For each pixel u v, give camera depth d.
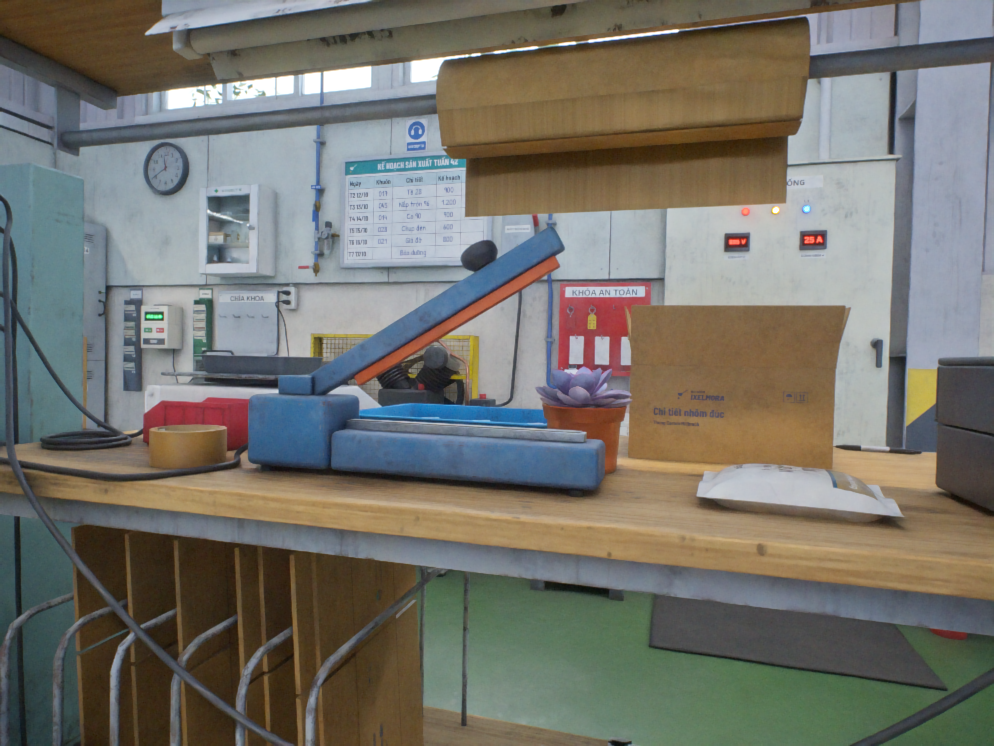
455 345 3.254
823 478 0.642
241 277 3.767
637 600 2.615
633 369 1.002
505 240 3.180
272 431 0.796
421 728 1.241
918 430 2.535
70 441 0.942
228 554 1.034
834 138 2.865
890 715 1.789
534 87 0.733
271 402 0.796
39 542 1.289
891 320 2.773
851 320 2.588
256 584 0.935
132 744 1.072
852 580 0.520
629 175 0.814
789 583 0.564
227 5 0.735
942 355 2.509
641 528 0.572
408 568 1.216
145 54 0.940
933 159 2.508
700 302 2.752
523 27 0.718
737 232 2.706
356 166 3.524
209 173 3.820
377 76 3.597
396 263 3.399
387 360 0.792
